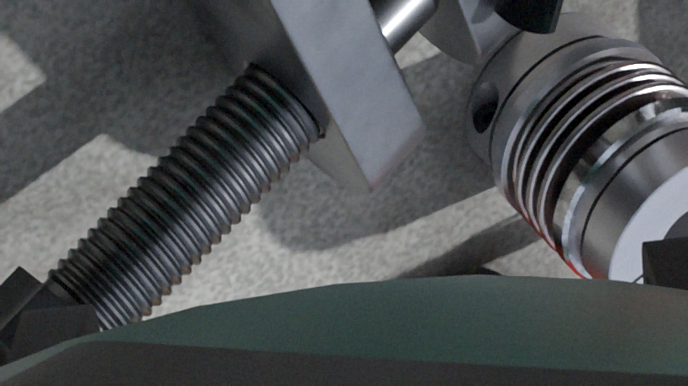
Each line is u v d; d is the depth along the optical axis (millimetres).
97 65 325
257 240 371
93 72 326
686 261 105
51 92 323
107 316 306
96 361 72
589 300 74
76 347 76
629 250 348
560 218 355
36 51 317
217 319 75
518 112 364
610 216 346
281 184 365
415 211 390
